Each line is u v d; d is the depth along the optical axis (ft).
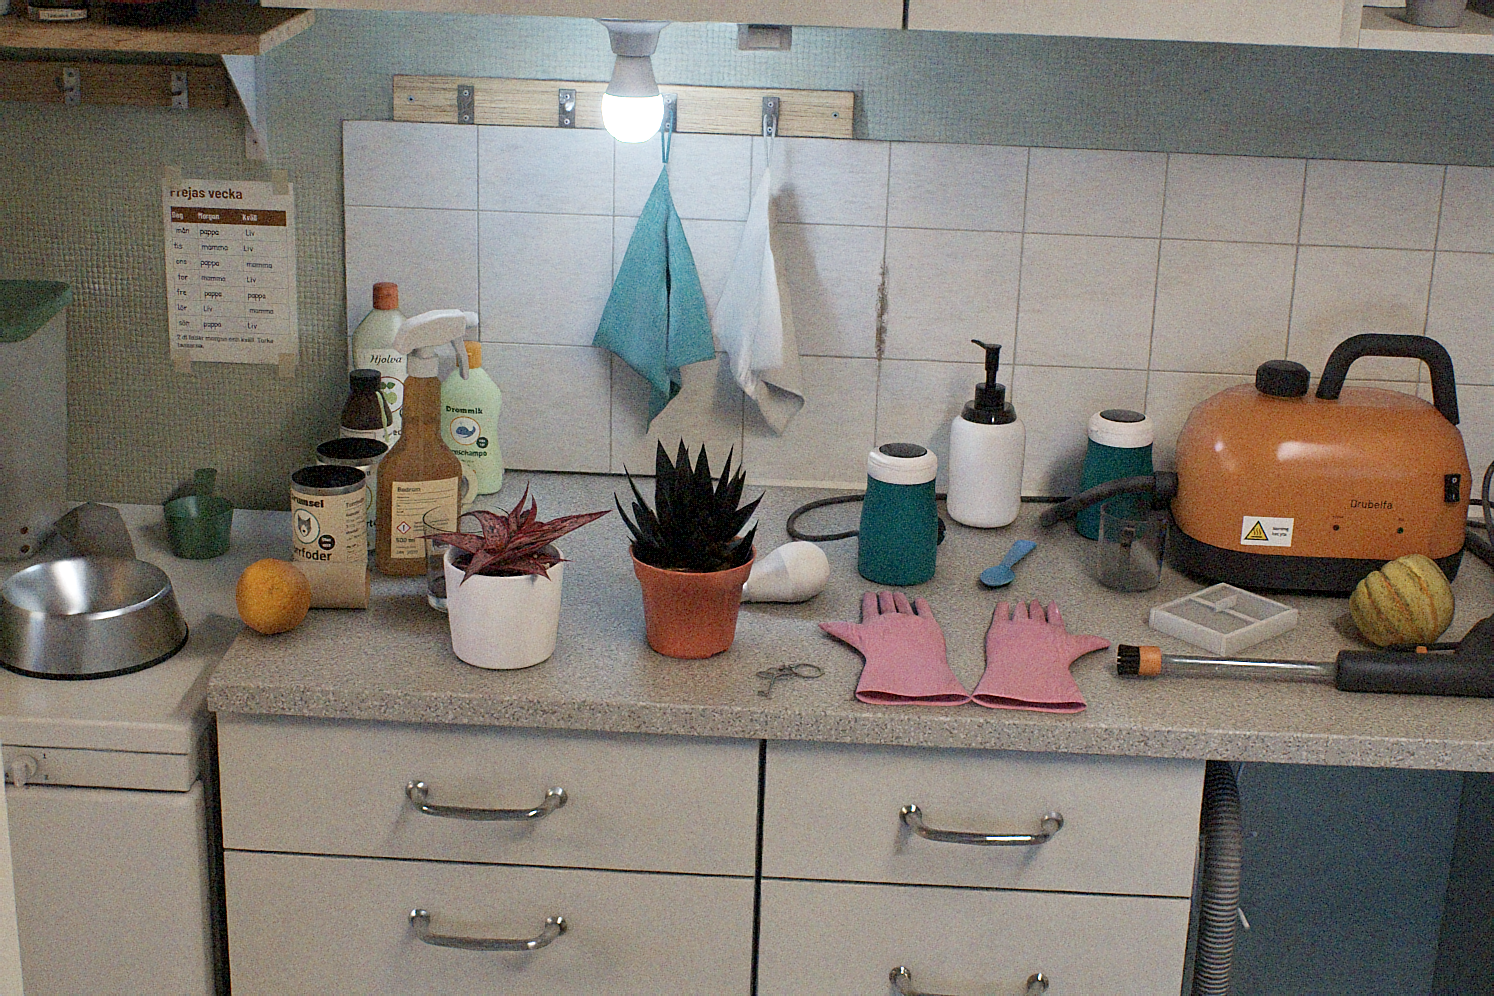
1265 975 9.028
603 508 8.098
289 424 8.454
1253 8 6.672
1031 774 6.614
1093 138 7.971
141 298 8.320
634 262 8.027
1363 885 8.876
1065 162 7.974
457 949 6.893
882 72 7.930
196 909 6.863
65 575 7.363
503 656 6.682
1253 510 7.352
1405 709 6.647
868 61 7.920
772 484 8.398
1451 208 7.963
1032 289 8.128
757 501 6.719
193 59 8.023
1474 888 8.496
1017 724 6.492
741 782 6.665
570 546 7.722
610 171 8.058
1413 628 6.934
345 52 7.991
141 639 7.022
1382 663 6.706
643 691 6.604
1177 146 7.967
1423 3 6.828
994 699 6.620
